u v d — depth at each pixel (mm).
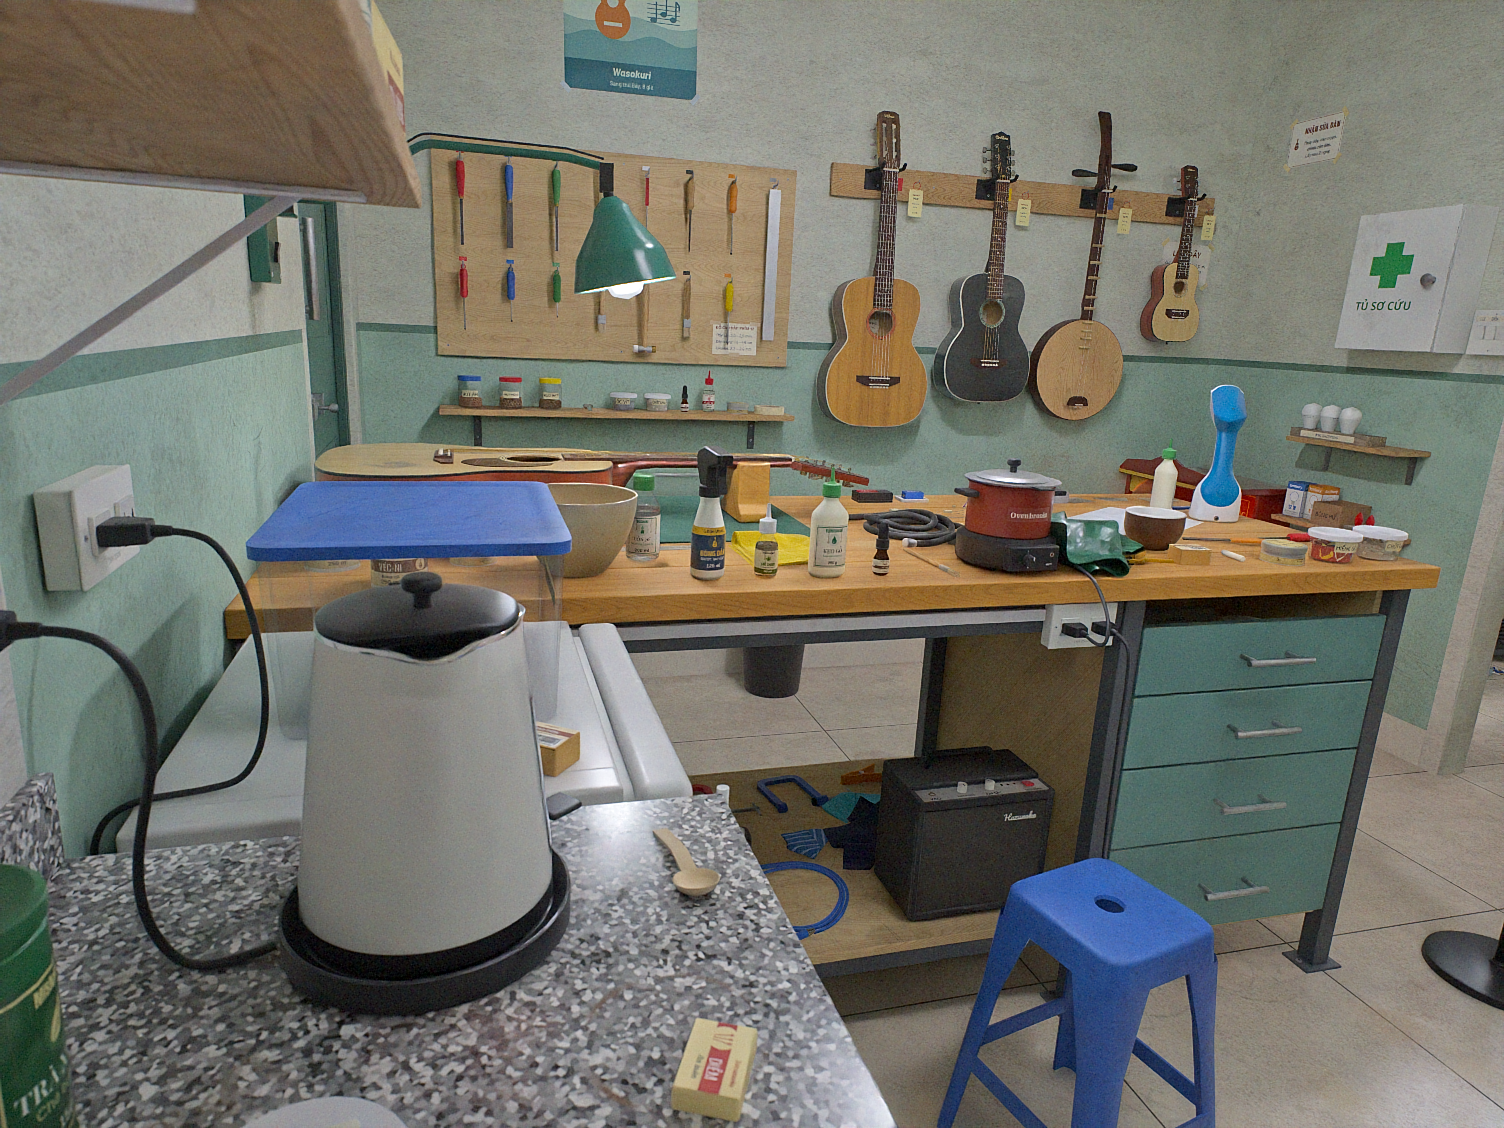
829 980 1848
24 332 675
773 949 618
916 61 3078
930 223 3227
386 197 582
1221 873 1820
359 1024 538
